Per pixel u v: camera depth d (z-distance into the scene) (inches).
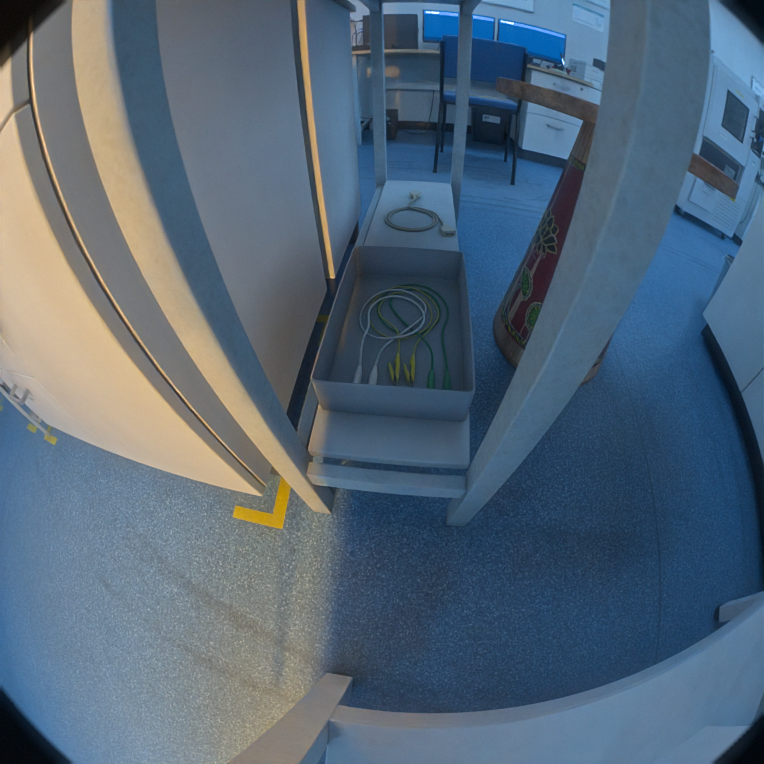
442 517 22.46
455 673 15.45
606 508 21.73
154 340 9.54
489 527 21.83
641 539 19.62
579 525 21.22
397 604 18.77
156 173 4.33
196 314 7.06
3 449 22.31
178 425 12.02
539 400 8.51
